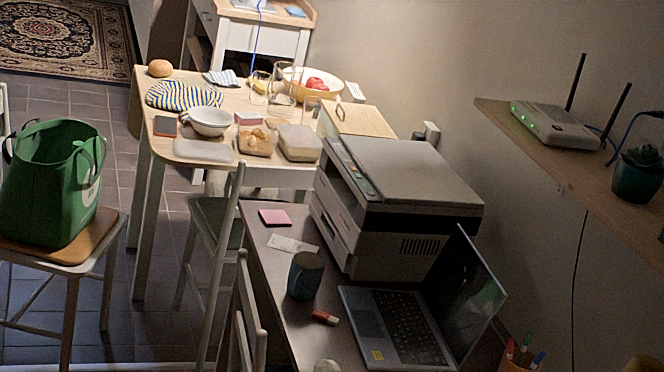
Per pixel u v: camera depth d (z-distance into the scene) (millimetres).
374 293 2048
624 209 1485
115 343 2838
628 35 1766
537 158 1646
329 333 1879
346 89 3023
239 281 1984
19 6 5763
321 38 3675
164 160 2484
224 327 2526
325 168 2288
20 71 4753
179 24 4739
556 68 1992
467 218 2109
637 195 1508
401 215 2042
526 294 2036
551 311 1938
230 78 3157
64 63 5017
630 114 1738
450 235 2047
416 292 2100
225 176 3647
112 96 4753
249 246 2413
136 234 3361
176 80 3072
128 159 4089
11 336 2765
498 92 2228
